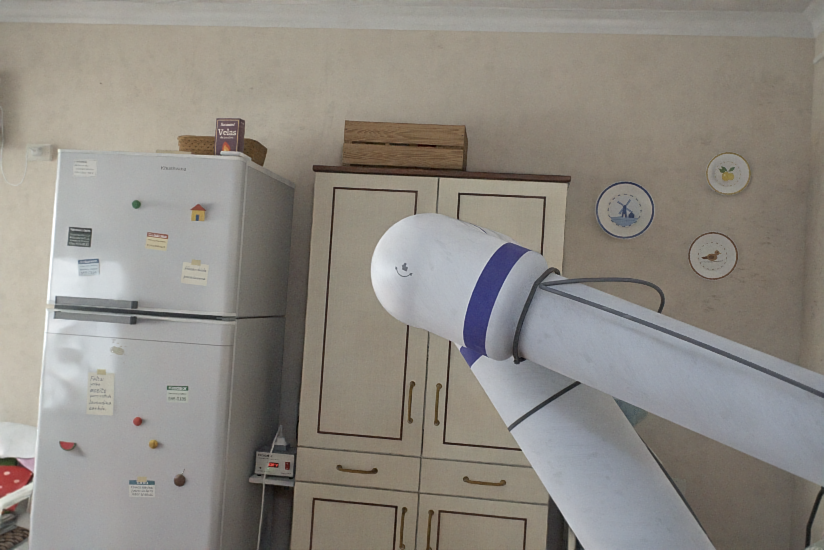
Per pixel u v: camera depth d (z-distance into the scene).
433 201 2.899
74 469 2.752
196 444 2.699
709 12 3.133
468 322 0.870
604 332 0.821
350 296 2.927
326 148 3.392
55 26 3.570
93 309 2.832
